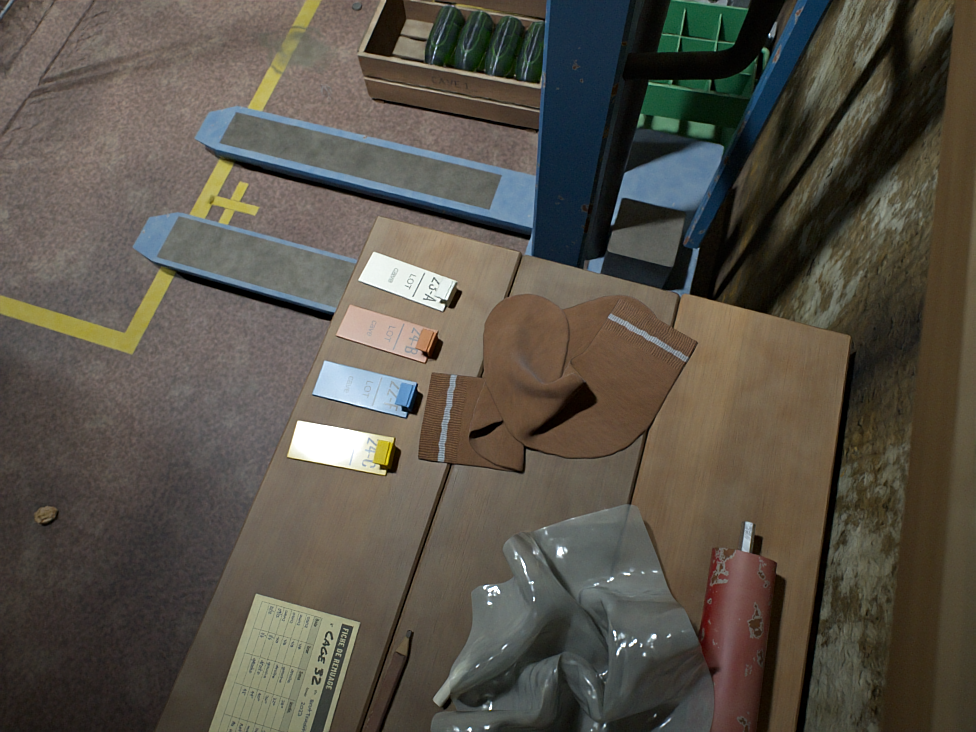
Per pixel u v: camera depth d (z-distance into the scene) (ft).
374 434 2.105
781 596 1.881
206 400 5.359
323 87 6.452
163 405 5.363
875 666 1.597
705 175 4.895
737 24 5.494
